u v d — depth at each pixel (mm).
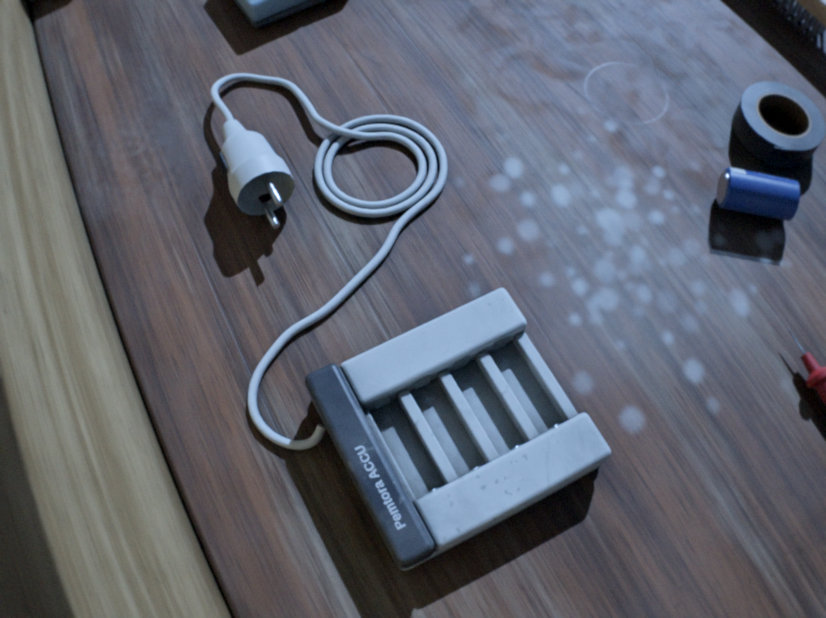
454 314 374
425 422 354
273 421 374
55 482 200
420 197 432
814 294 402
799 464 356
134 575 228
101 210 437
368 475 330
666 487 354
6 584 138
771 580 329
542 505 351
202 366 388
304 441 361
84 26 522
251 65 491
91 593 184
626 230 424
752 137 439
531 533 345
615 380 381
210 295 408
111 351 363
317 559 341
